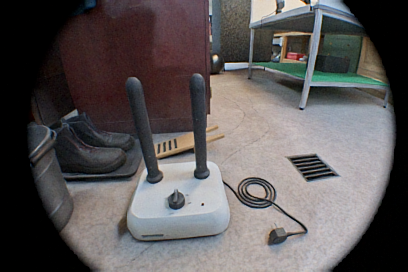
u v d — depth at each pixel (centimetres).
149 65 69.7
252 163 63.9
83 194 49.3
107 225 40.3
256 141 78.5
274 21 139.5
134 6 57.9
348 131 86.2
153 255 34.3
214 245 36.8
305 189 51.2
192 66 72.3
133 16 59.6
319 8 83.4
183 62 71.0
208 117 105.6
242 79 223.4
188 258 34.0
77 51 62.1
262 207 45.5
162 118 82.4
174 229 35.2
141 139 37.6
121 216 43.2
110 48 64.0
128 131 83.4
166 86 75.1
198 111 36.0
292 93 157.7
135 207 36.8
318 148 72.1
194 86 33.3
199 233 37.0
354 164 60.7
